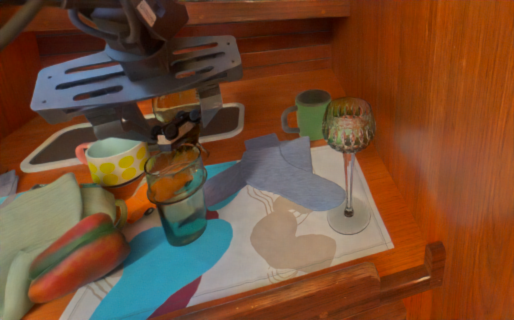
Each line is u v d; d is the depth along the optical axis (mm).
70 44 788
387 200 492
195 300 345
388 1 501
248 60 973
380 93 574
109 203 438
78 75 239
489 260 291
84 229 355
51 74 235
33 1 120
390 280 370
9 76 674
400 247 412
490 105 275
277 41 1003
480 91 287
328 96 674
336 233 431
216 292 354
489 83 274
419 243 418
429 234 413
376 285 349
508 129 255
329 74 1029
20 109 697
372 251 405
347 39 811
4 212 375
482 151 290
